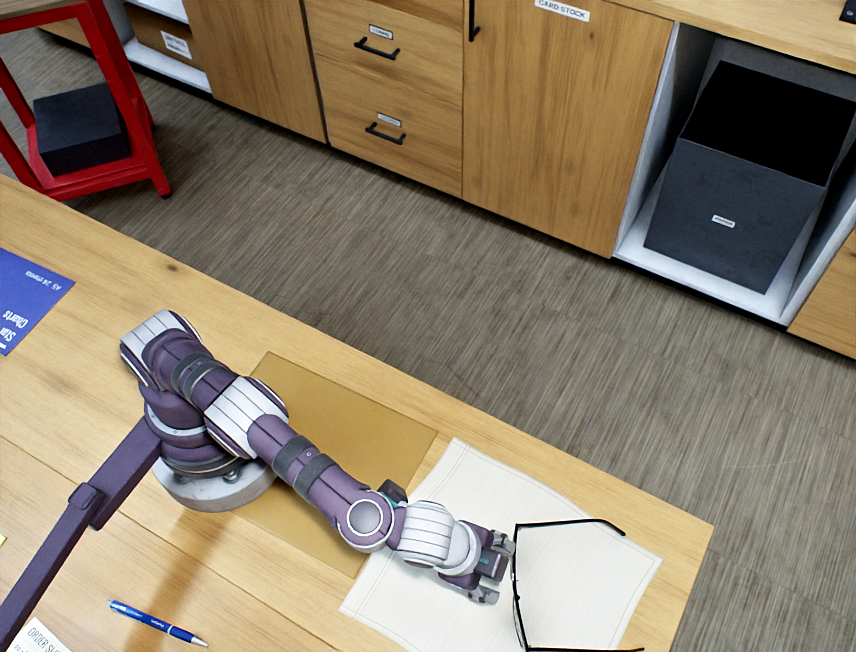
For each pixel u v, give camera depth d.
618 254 2.192
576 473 0.977
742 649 1.690
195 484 0.927
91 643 0.870
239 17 2.236
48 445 1.011
